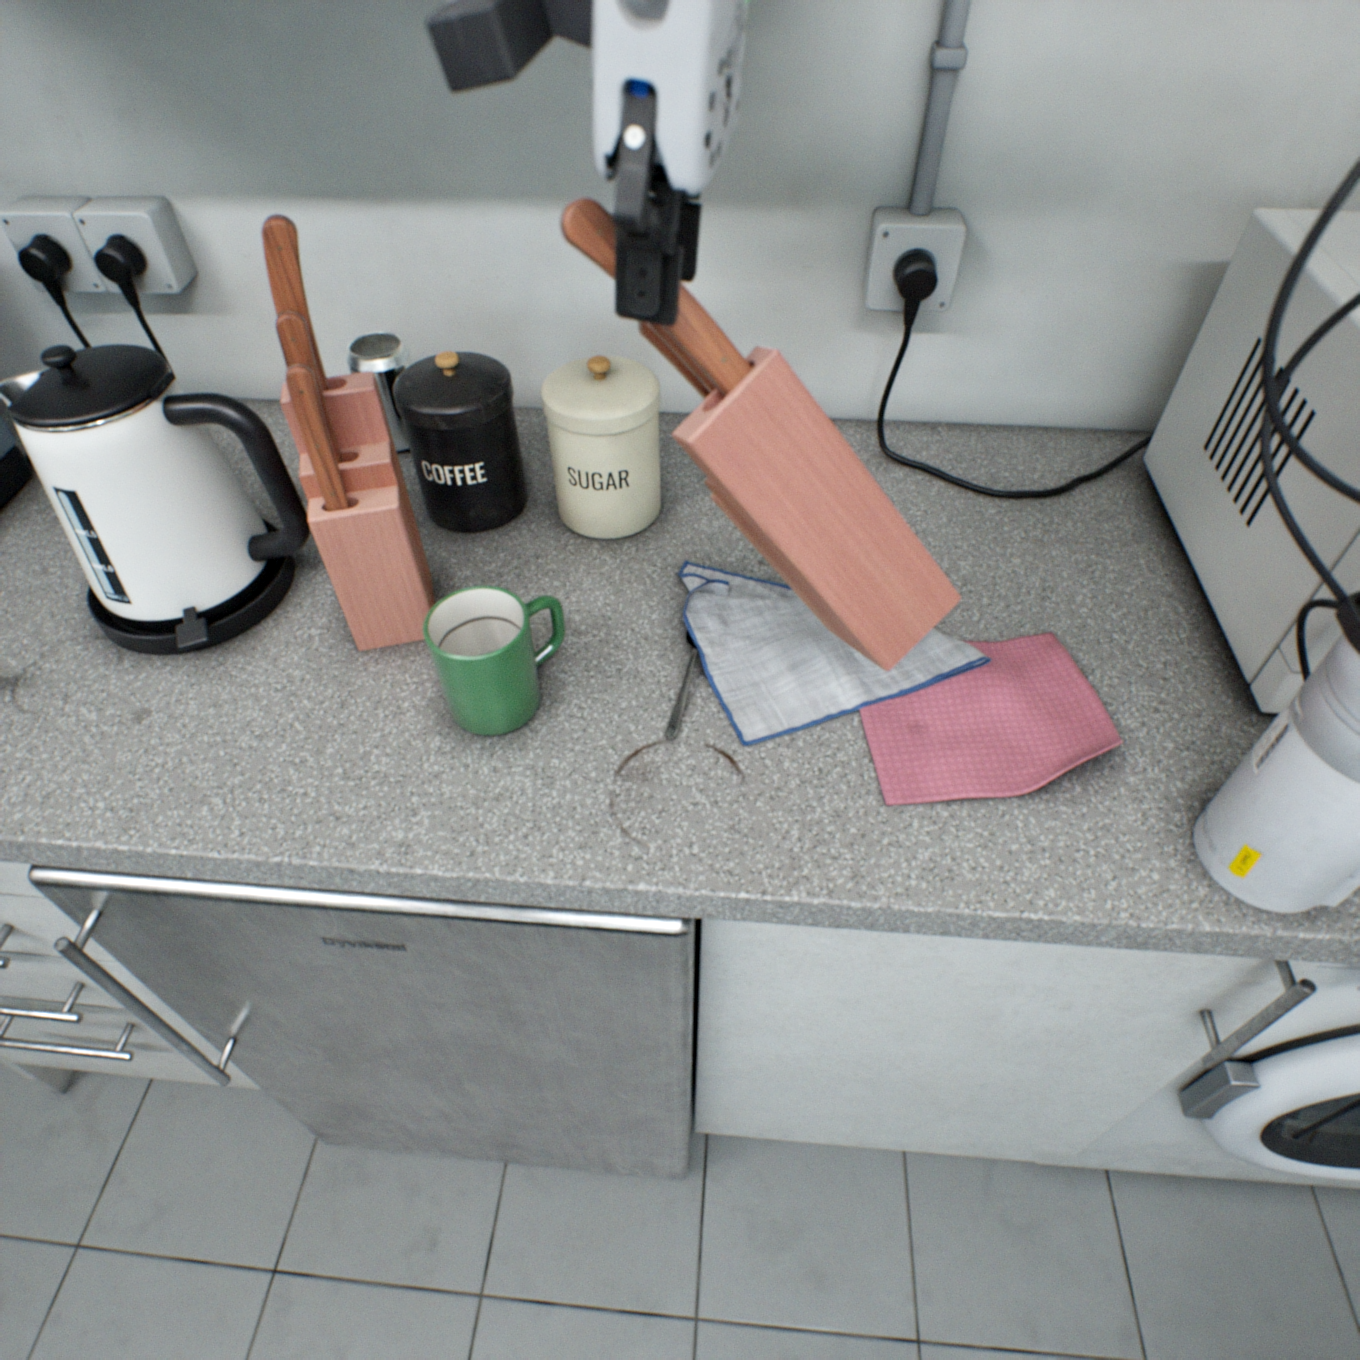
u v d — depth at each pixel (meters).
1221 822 0.602
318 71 0.803
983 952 0.732
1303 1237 1.236
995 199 0.833
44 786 0.686
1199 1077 0.979
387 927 0.706
